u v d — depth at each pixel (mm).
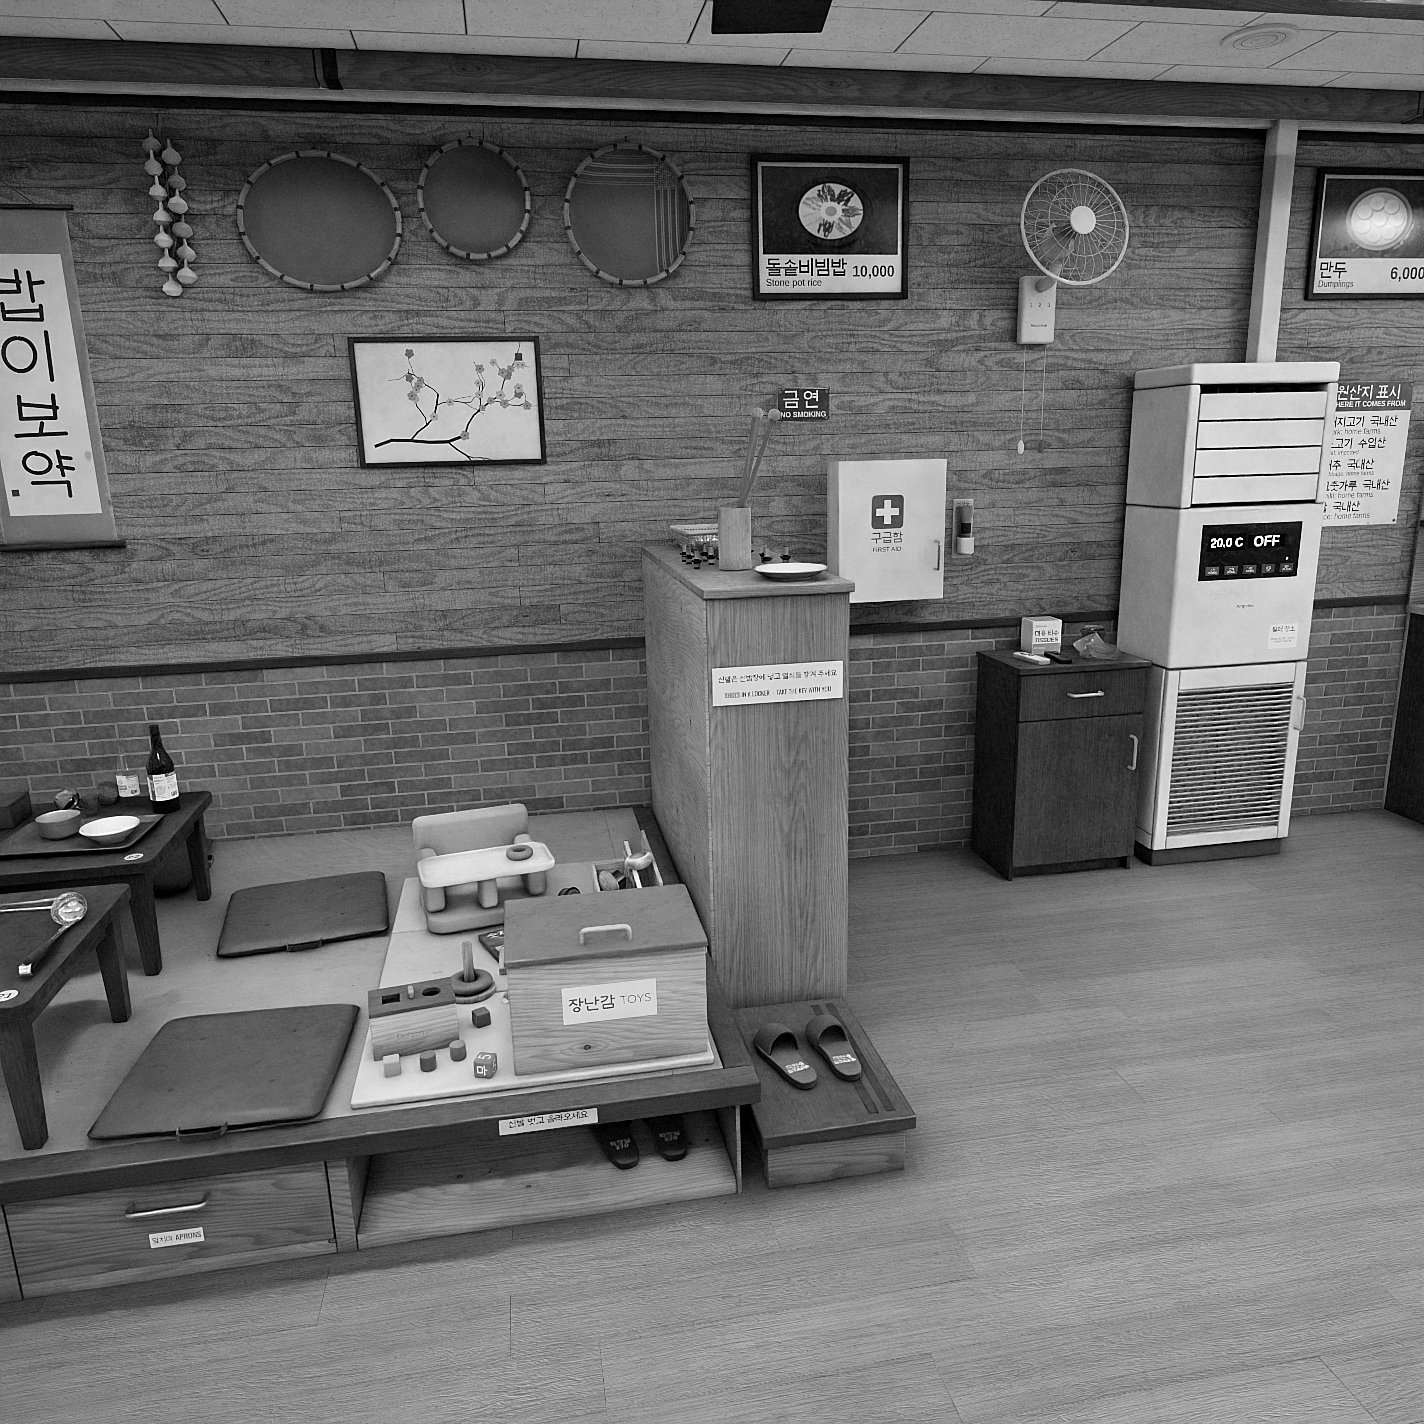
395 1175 2395
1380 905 3717
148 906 2739
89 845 2798
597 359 3644
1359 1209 2267
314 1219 2183
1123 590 4141
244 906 3110
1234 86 3401
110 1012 2548
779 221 3637
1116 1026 2995
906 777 4227
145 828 2917
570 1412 1835
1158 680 3953
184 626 3598
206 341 3411
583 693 3908
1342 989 3164
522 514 3718
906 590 3885
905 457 3922
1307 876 3976
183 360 3411
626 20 2785
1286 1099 2647
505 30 2830
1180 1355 1918
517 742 3905
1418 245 4088
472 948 2855
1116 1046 2896
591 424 3689
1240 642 3918
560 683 3882
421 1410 1846
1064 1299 2049
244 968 2819
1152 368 4019
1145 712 4050
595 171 3489
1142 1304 2033
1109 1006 3101
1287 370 3701
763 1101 2441
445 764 3873
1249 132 3856
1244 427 3724
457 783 3898
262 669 3678
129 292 3339
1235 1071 2769
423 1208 2288
